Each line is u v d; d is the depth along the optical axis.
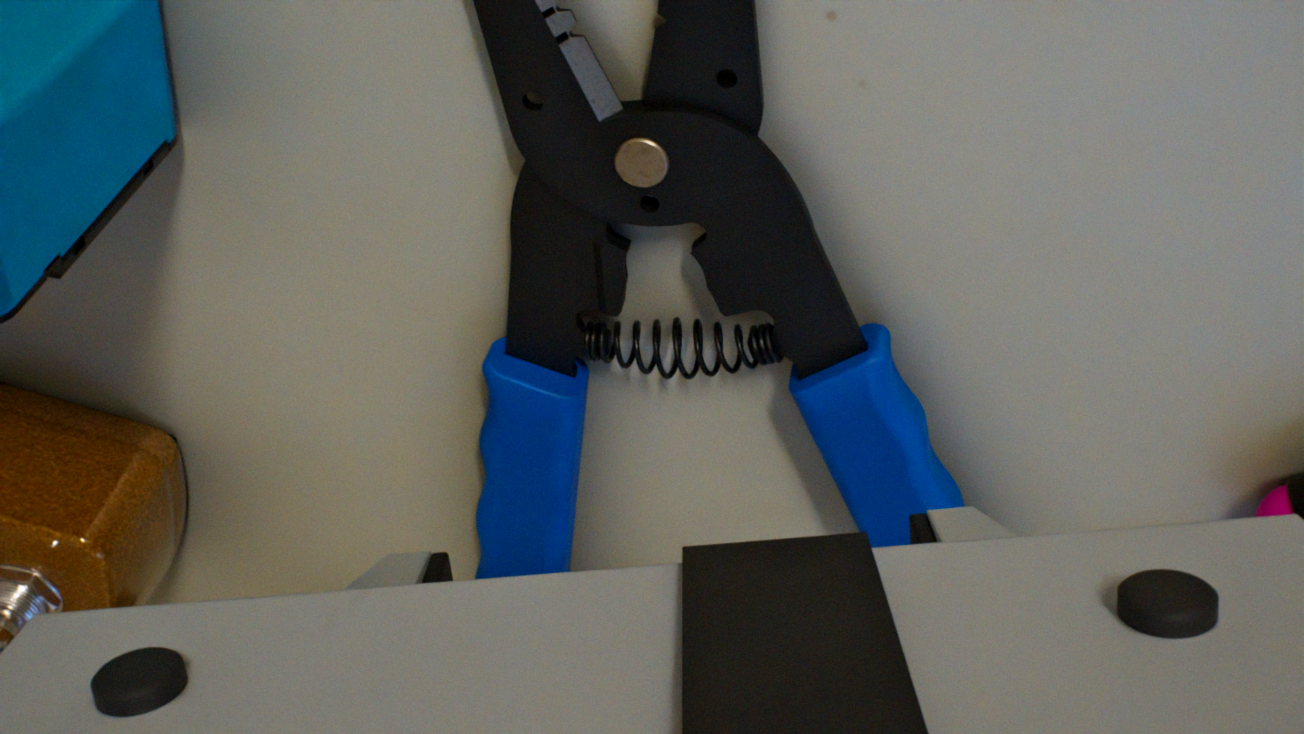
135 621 0.102
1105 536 0.098
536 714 0.085
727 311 0.228
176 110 0.233
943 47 0.202
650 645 0.091
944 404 0.243
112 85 0.205
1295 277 0.215
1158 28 0.194
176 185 0.243
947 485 0.244
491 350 0.246
